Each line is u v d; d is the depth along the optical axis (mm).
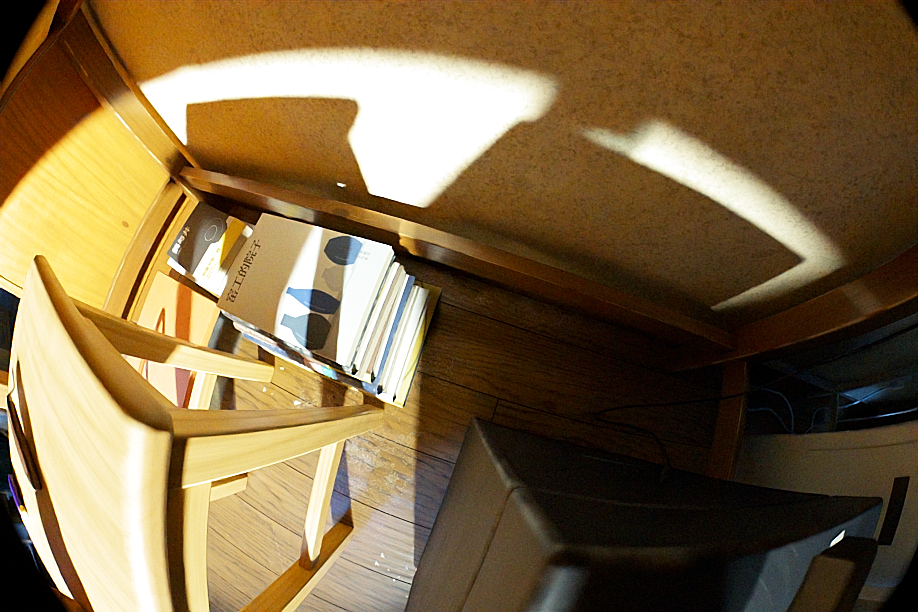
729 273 287
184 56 186
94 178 236
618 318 382
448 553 165
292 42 184
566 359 512
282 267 316
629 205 267
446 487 431
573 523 68
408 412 469
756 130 136
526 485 107
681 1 91
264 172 428
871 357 238
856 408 437
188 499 85
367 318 317
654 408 486
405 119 258
